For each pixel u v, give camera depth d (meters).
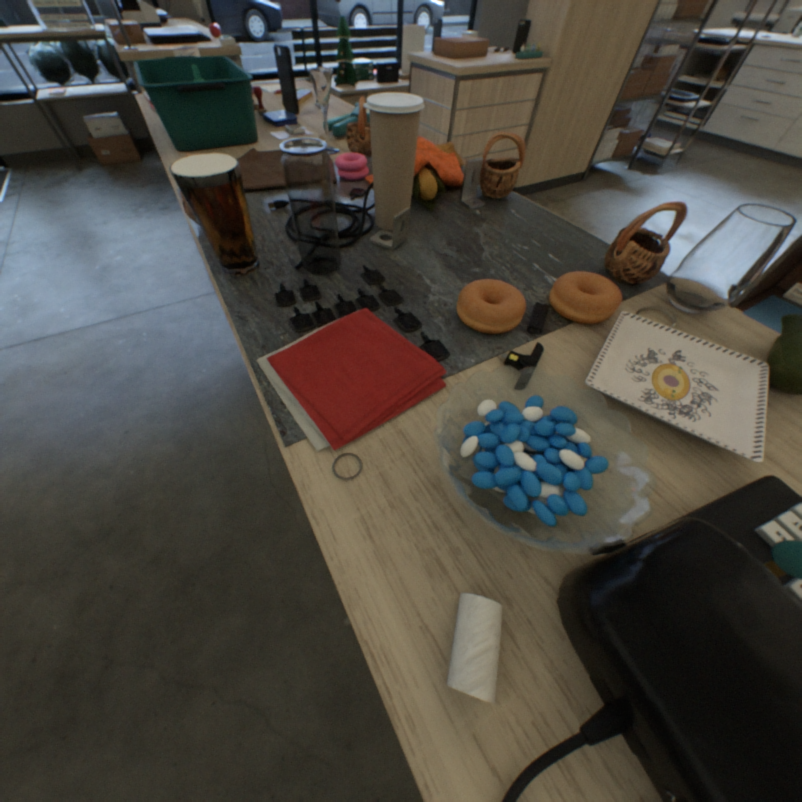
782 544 0.229
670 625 0.196
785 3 4.744
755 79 3.595
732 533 0.269
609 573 0.228
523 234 0.645
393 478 0.334
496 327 0.445
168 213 2.717
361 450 0.353
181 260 2.291
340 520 0.308
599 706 0.233
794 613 0.195
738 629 0.188
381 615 0.263
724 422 0.368
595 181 3.286
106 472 1.333
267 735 0.885
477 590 0.275
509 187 0.711
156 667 0.967
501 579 0.280
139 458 1.373
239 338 0.455
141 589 1.086
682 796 0.181
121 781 0.831
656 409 0.378
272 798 0.818
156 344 1.784
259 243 0.608
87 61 3.276
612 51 2.462
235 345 1.789
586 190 3.146
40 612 1.044
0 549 1.153
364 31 4.051
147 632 1.017
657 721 0.190
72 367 1.673
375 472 0.338
